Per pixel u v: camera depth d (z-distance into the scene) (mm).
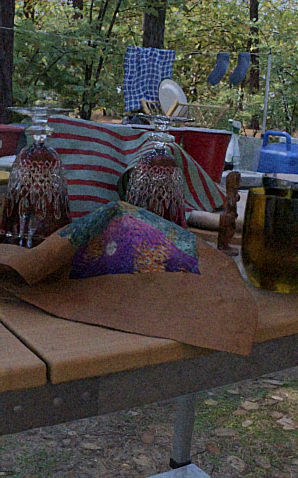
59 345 388
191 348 421
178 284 458
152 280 463
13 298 468
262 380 2394
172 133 990
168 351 410
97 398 407
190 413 1207
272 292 542
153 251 470
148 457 1793
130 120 2484
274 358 503
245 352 421
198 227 768
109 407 418
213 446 1879
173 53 3984
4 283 471
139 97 3884
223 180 2667
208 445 1883
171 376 443
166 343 409
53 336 402
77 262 512
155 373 434
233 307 438
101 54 7421
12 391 353
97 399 407
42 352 377
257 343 460
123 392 422
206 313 436
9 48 5363
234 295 446
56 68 8522
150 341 408
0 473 1637
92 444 1840
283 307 501
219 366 469
